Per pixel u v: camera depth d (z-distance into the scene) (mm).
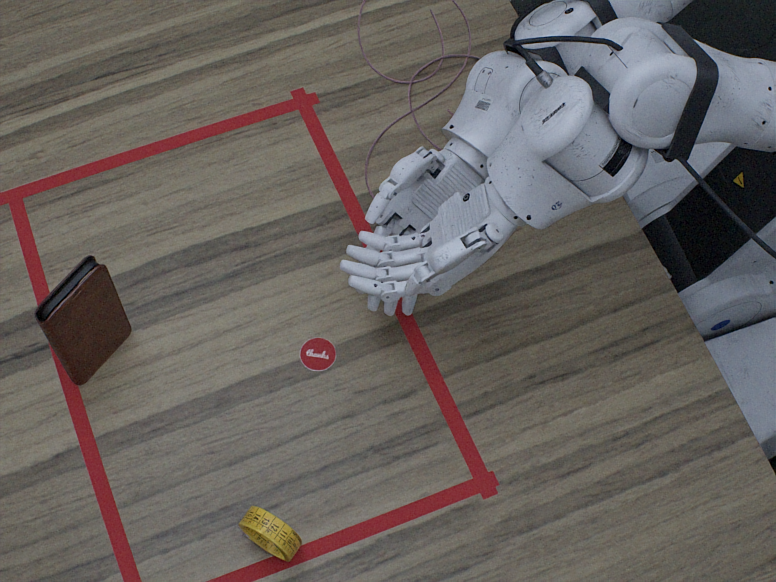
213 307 1161
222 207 1210
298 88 1277
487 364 1147
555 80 959
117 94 1266
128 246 1186
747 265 1491
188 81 1276
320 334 1153
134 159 1230
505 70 1116
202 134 1247
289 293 1171
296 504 1079
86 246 1184
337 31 1313
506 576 1058
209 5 1323
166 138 1243
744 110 942
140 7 1319
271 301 1166
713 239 1483
